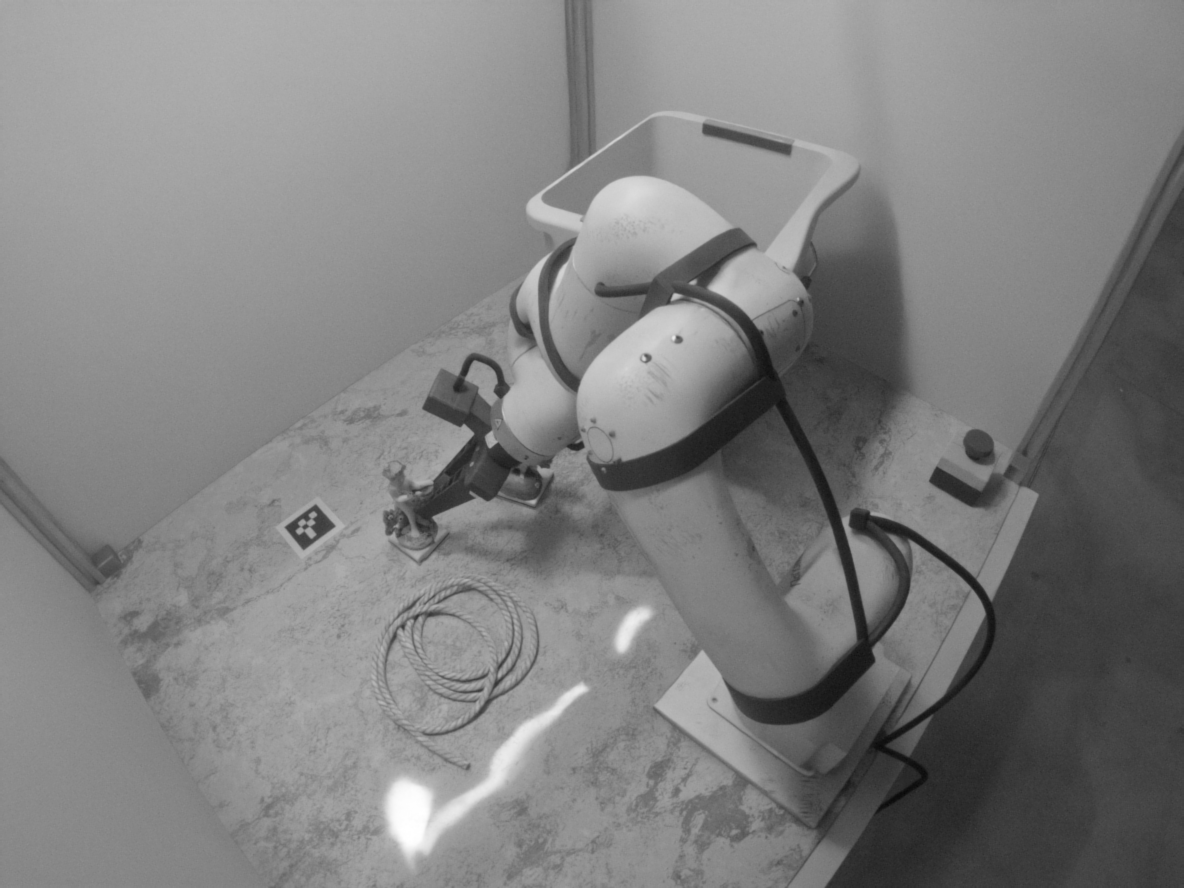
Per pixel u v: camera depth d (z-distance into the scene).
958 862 1.145
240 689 0.671
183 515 0.833
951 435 0.888
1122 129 0.539
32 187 0.516
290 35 0.644
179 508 0.841
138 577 0.766
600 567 0.771
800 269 0.822
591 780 0.610
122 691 0.595
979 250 0.744
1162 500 1.723
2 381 0.576
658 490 0.343
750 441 0.892
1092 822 1.153
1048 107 0.583
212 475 0.866
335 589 0.758
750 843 0.561
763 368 0.360
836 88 0.750
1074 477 1.805
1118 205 0.586
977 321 0.801
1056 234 0.659
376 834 0.573
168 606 0.739
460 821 0.584
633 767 0.617
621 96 0.988
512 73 0.913
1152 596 1.510
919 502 0.814
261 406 0.880
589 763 0.621
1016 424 0.840
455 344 1.044
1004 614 1.527
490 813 0.589
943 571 0.745
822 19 0.703
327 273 0.859
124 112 0.552
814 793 0.578
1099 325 0.657
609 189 0.411
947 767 1.288
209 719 0.645
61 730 0.389
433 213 0.946
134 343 0.689
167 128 0.597
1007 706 1.365
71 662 0.508
